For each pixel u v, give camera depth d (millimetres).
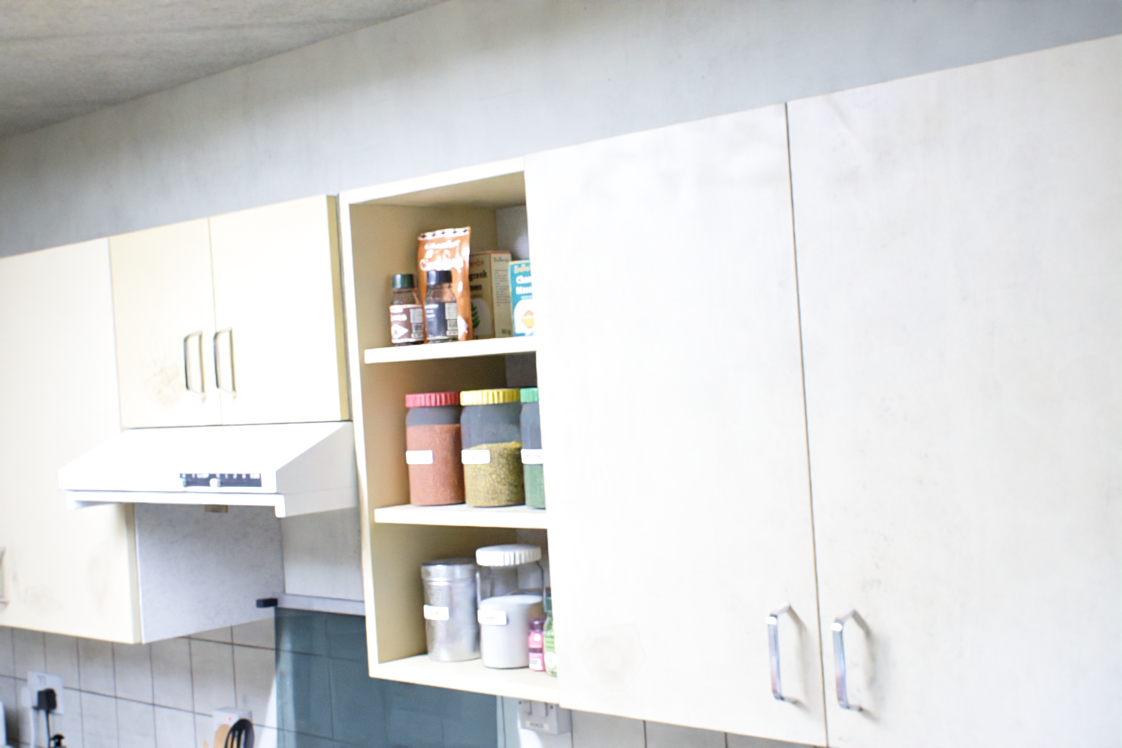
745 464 1694
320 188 2711
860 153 1575
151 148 3081
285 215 2253
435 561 2208
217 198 2930
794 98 2012
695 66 2122
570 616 1889
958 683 1524
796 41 2006
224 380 2380
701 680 1750
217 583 2726
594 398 1845
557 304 1881
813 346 1625
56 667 3441
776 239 1652
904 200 1542
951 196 1506
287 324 2262
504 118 2385
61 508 2747
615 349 1818
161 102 3048
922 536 1545
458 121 2457
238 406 2357
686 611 1761
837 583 1617
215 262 2382
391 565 2211
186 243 2435
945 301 1516
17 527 2864
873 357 1575
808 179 1620
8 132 3408
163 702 3140
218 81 2911
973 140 1487
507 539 2384
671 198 1749
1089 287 1414
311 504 2142
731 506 1709
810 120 1615
